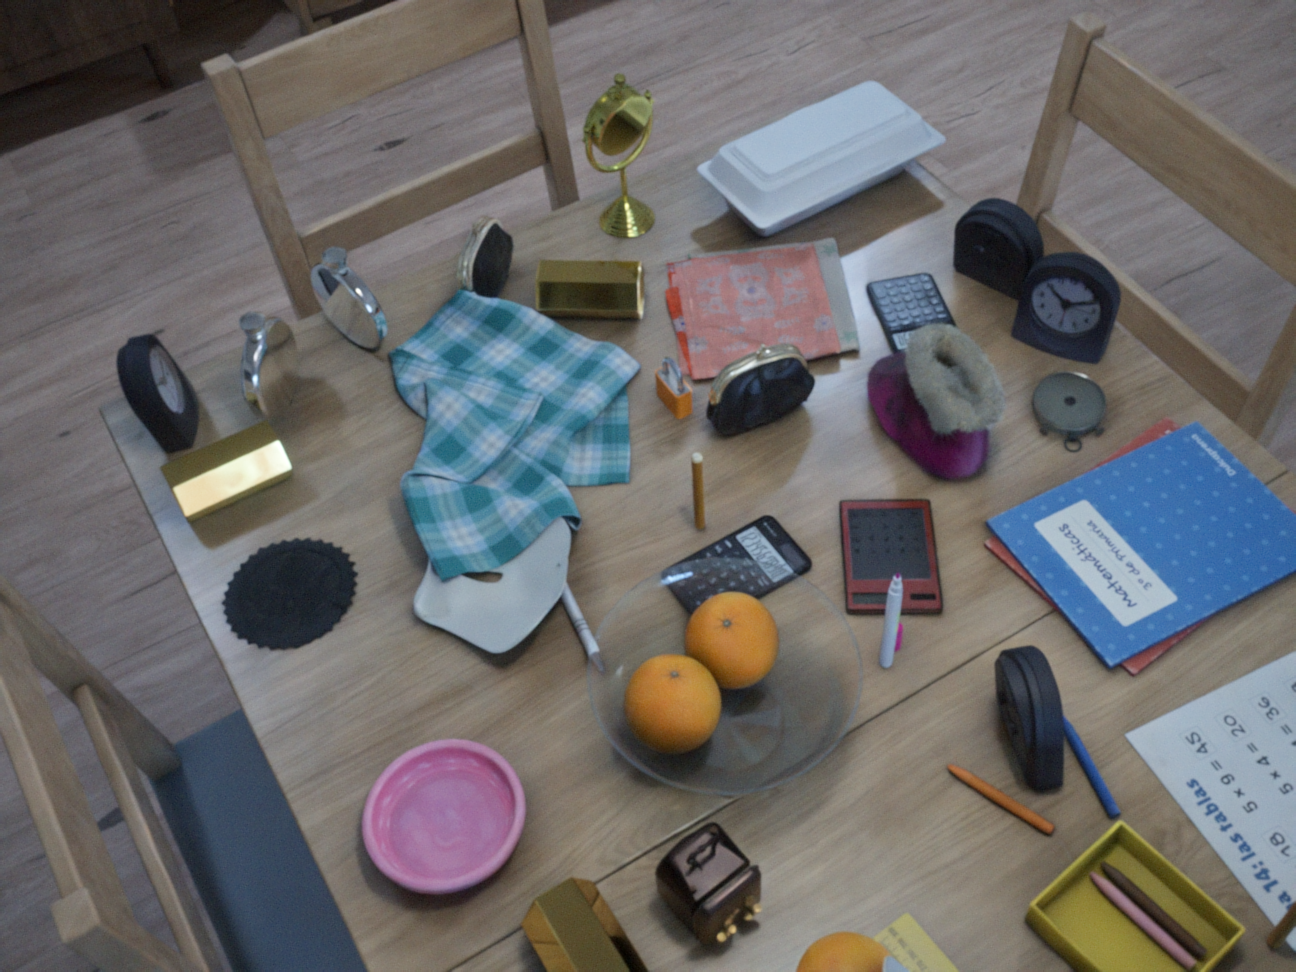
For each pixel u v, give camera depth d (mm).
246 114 1534
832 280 1442
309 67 1549
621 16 3106
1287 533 1205
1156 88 1401
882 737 1117
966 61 2931
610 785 1103
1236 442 1286
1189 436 1278
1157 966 988
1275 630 1159
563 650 1184
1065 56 1489
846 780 1095
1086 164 2701
